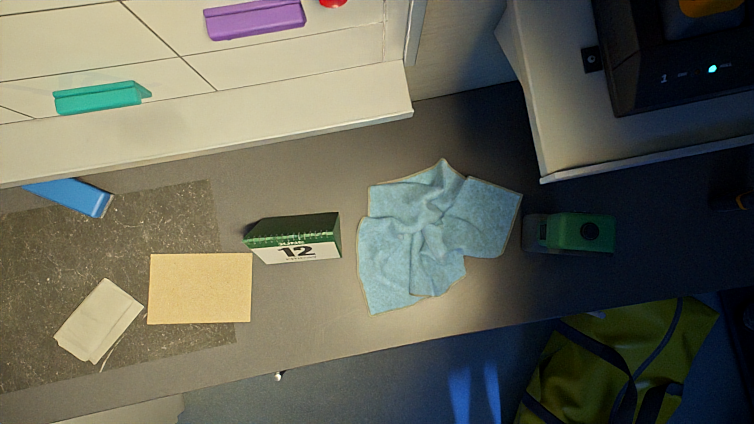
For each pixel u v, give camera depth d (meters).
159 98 0.577
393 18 0.482
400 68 0.592
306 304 0.810
